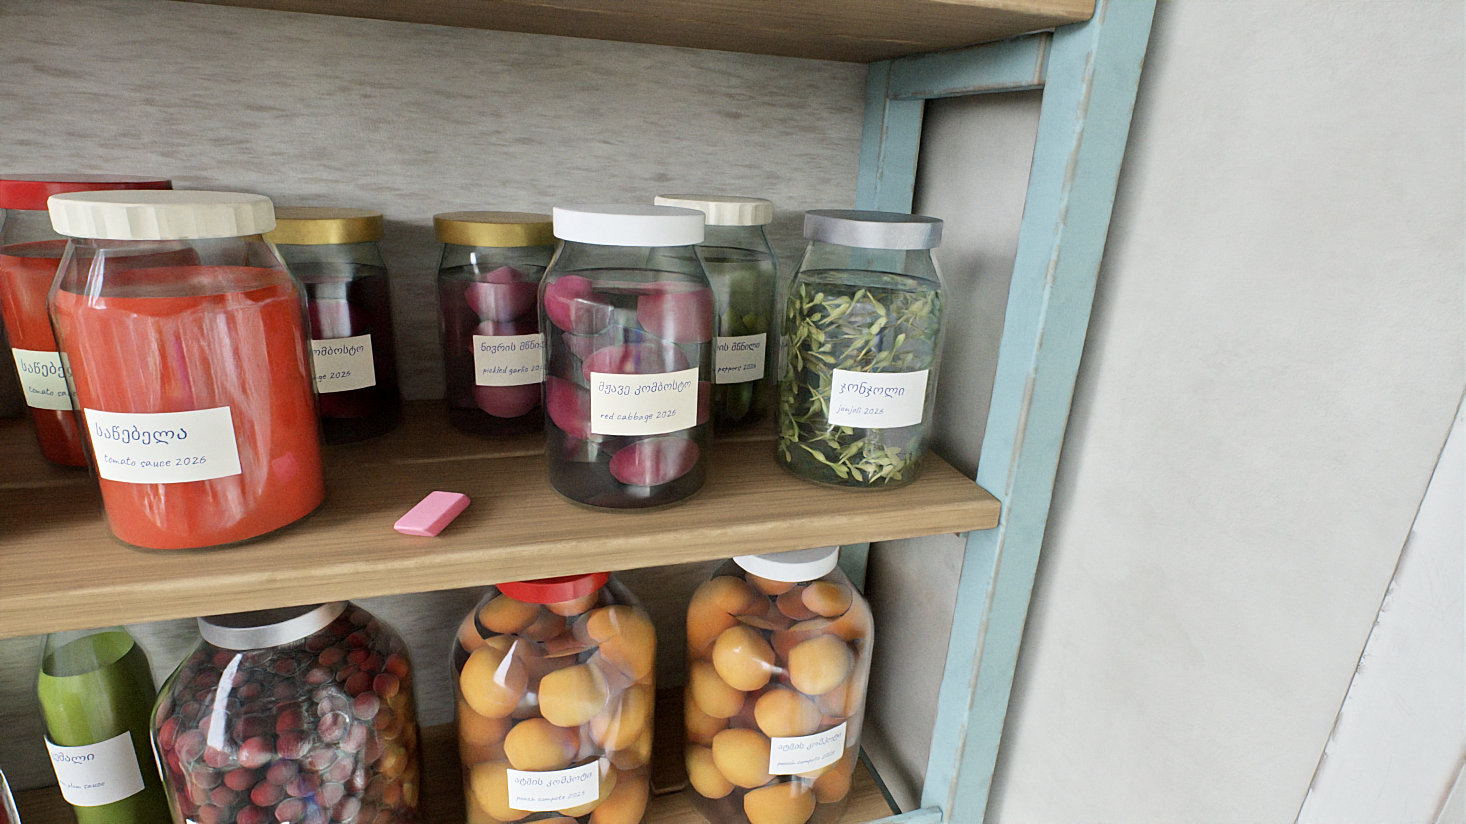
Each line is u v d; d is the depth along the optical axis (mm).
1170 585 419
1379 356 313
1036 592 528
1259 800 375
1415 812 310
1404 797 314
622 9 418
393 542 386
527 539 396
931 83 523
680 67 573
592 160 577
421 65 524
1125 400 443
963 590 519
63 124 479
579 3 407
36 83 469
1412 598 307
